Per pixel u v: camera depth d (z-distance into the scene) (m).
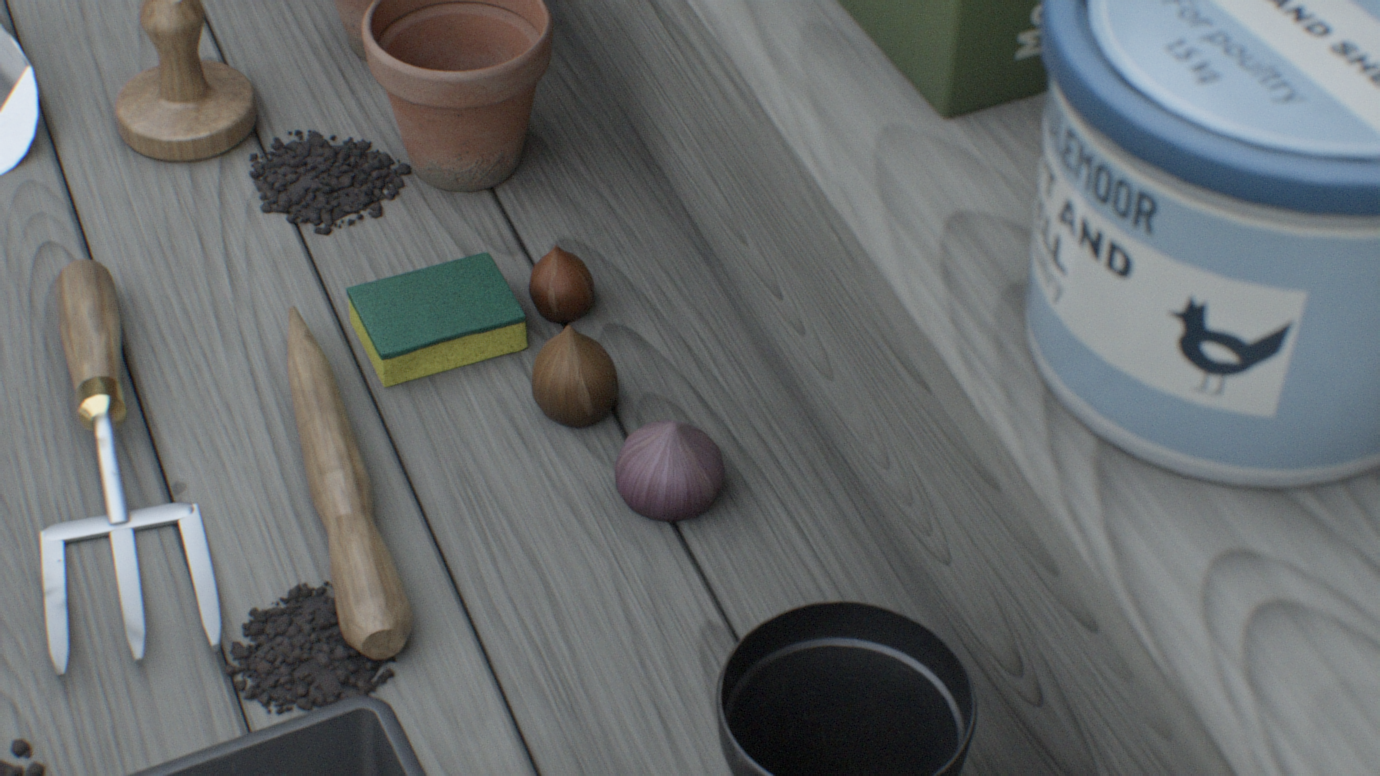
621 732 1.039
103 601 1.090
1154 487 0.592
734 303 1.255
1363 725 0.537
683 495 1.118
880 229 0.666
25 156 1.337
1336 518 0.585
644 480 1.118
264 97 1.384
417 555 1.115
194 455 1.162
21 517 1.128
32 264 1.267
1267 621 0.560
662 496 1.118
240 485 1.147
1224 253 0.542
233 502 1.139
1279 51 0.554
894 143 0.697
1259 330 0.554
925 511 1.080
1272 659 0.551
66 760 1.021
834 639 0.985
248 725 1.048
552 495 1.147
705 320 1.245
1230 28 0.561
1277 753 0.530
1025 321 0.638
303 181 1.315
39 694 1.048
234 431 1.175
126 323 1.233
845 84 0.718
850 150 0.694
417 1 1.316
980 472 1.009
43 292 1.250
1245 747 0.531
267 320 1.238
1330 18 0.565
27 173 1.326
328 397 1.155
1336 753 0.531
